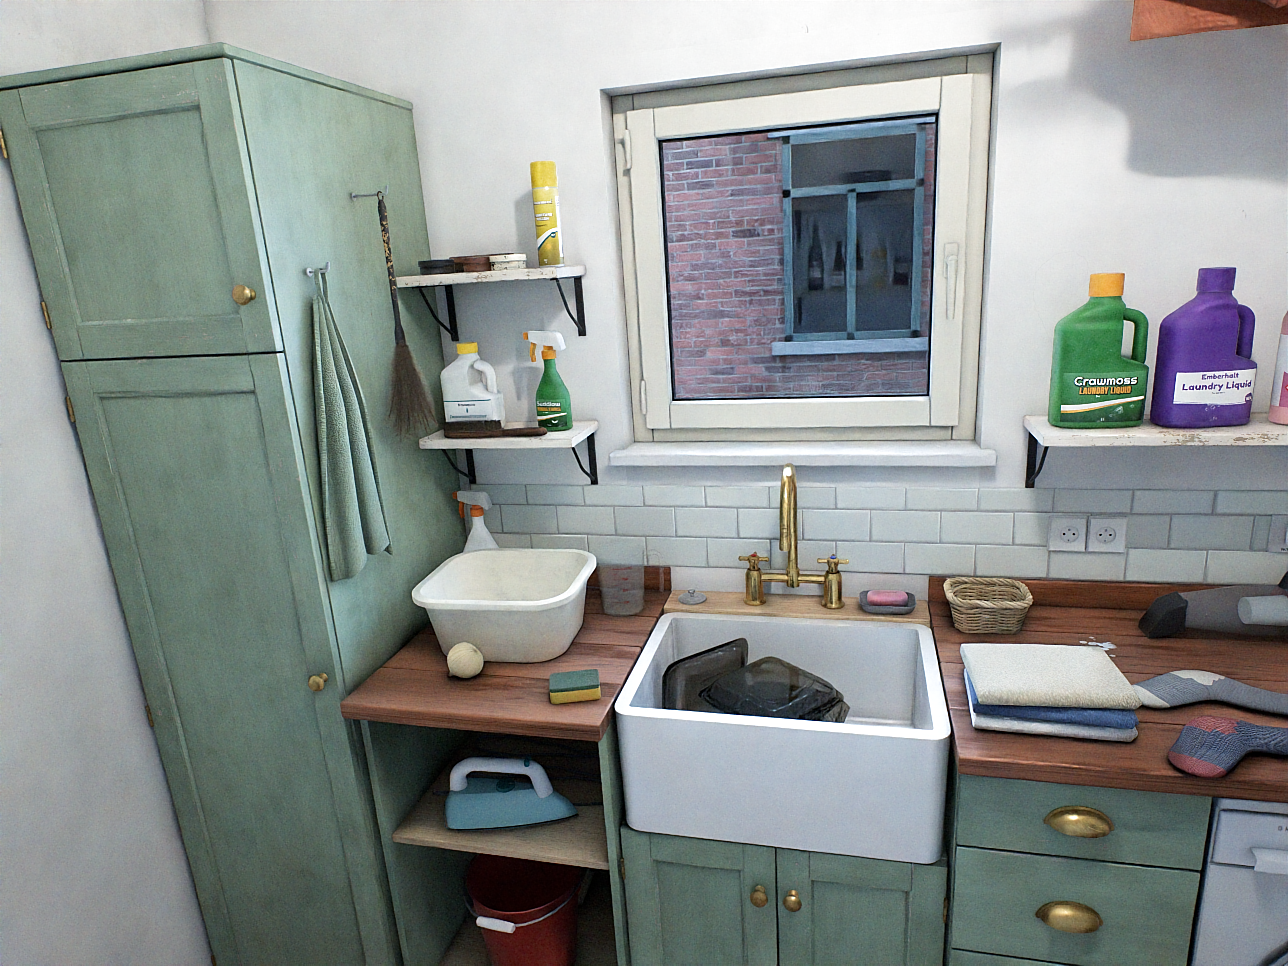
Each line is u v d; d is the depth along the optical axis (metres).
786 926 1.559
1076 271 1.617
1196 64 1.477
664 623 1.863
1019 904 1.381
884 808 1.428
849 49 1.605
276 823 1.765
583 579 1.727
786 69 1.664
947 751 1.385
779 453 1.832
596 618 1.888
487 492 2.074
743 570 1.969
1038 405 1.704
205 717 1.727
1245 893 1.292
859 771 1.419
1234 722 1.304
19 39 1.482
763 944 1.584
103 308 1.498
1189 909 1.310
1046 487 1.746
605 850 1.648
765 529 1.921
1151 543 1.721
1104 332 1.500
